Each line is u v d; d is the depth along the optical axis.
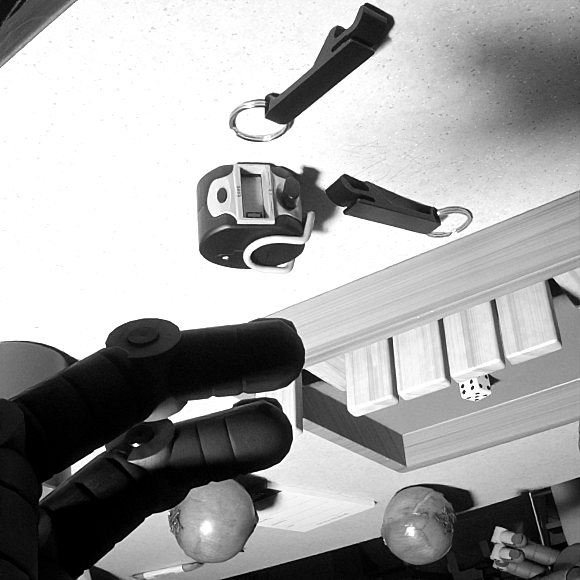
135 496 0.160
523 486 0.889
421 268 0.459
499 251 0.436
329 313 0.482
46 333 0.503
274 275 0.470
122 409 0.156
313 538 0.990
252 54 0.326
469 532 4.286
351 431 0.610
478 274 0.438
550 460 0.818
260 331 0.166
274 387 0.168
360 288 0.476
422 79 0.346
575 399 0.614
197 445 0.167
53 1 0.303
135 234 0.423
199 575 1.116
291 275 0.471
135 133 0.359
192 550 0.711
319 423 0.574
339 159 0.387
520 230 0.434
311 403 0.574
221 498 0.711
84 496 0.156
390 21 0.317
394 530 0.803
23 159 0.365
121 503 0.158
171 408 0.167
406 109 0.362
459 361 0.441
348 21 0.315
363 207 0.397
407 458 0.673
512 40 0.330
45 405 0.148
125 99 0.340
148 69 0.327
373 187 0.404
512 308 0.438
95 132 0.356
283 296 0.490
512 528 4.322
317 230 0.435
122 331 0.168
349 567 3.954
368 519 0.938
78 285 0.460
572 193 0.425
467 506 0.934
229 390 0.166
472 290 0.437
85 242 0.425
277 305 0.499
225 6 0.304
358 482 0.813
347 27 0.318
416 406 0.632
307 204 0.415
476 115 0.369
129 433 0.169
